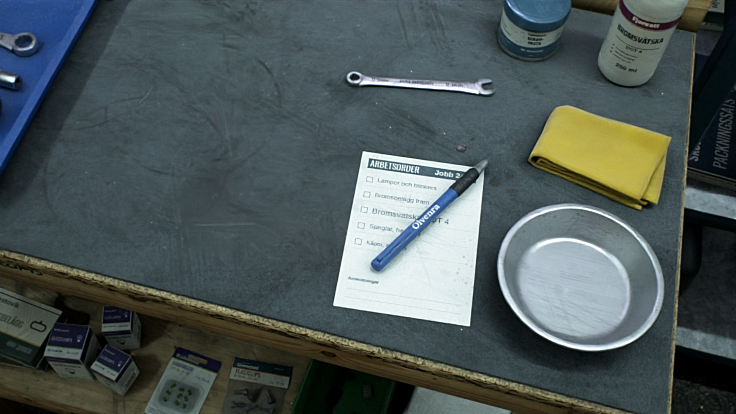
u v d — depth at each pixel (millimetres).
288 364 1086
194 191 690
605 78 769
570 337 615
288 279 649
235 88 750
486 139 727
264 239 667
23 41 766
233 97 744
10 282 1138
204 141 718
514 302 603
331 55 775
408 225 677
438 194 694
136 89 746
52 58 726
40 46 765
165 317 721
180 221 674
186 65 763
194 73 758
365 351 628
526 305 628
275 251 662
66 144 712
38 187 688
